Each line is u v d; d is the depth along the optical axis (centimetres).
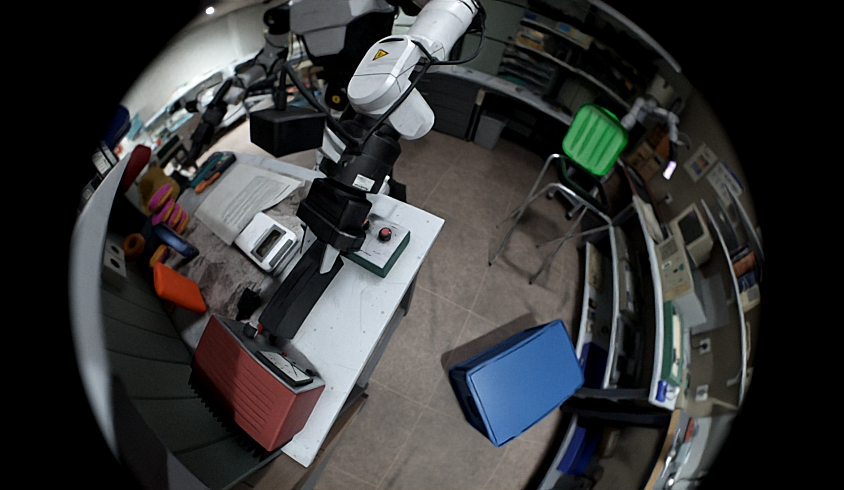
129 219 25.0
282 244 33.4
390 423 92.4
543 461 85.3
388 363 104.0
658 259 58.0
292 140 11.2
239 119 205.4
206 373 16.4
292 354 29.3
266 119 9.2
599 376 89.7
